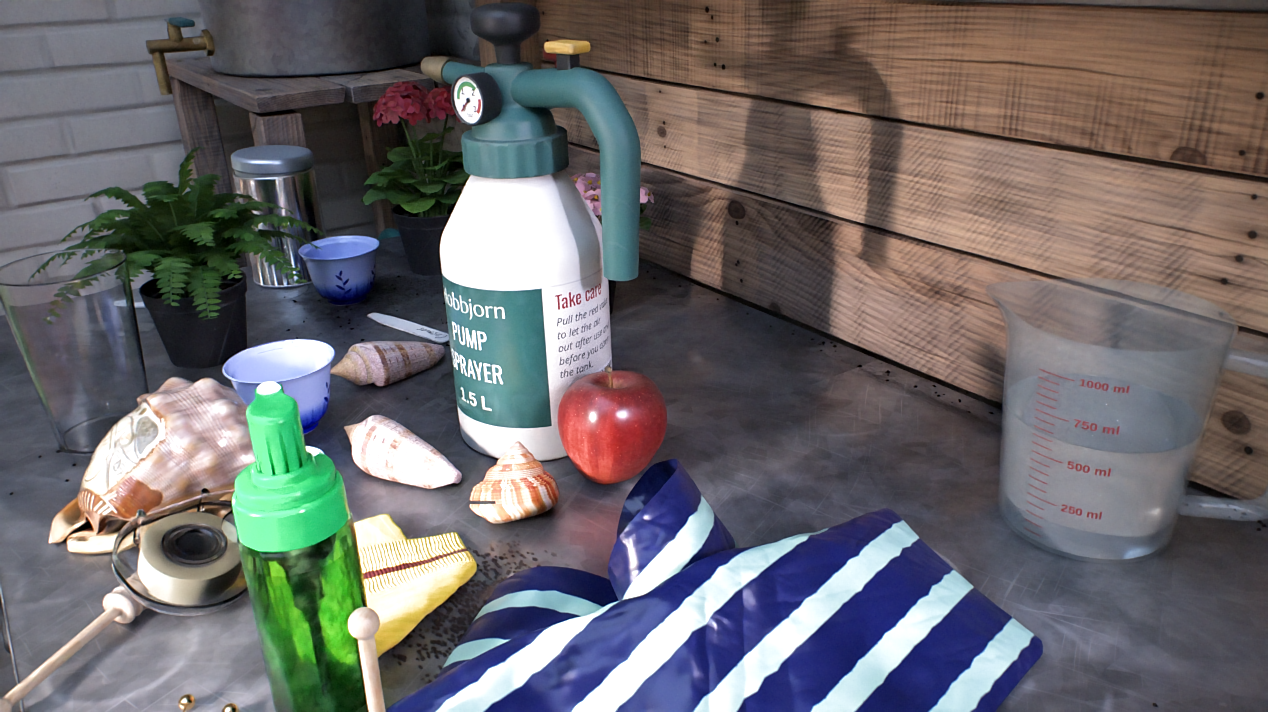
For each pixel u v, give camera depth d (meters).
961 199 0.752
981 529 0.619
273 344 0.784
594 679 0.446
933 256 0.786
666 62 1.005
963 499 0.651
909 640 0.484
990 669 0.487
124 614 0.554
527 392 0.687
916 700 0.463
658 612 0.453
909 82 0.762
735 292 1.007
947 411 0.768
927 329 0.810
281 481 0.424
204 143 1.529
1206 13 0.579
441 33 1.504
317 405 0.750
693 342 0.910
